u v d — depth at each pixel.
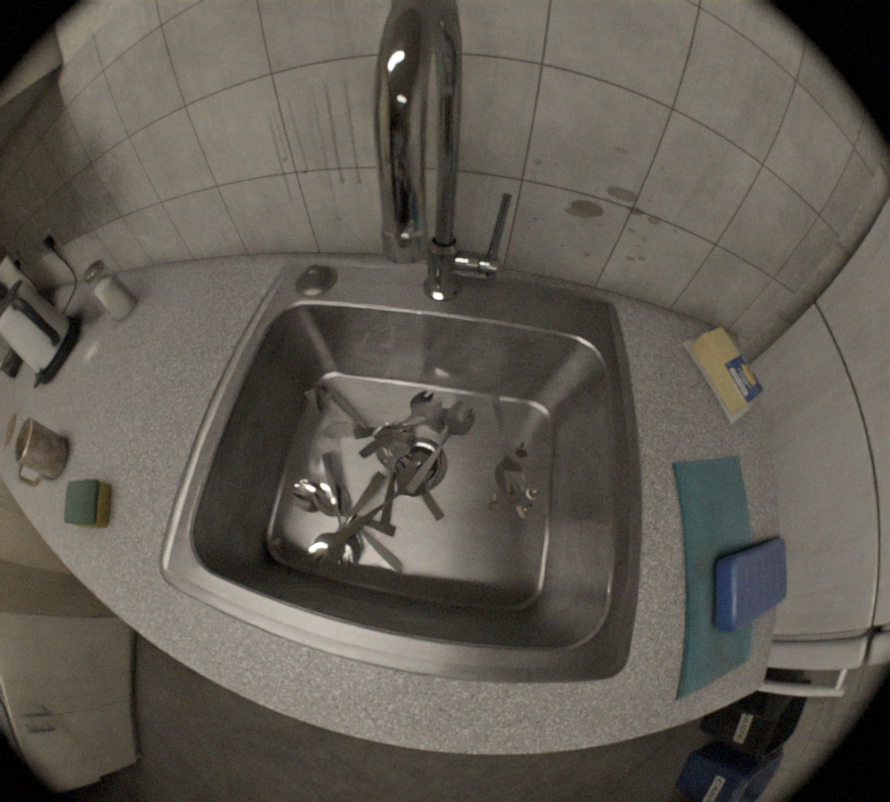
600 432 0.362
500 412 0.531
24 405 0.368
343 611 0.283
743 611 0.188
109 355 0.407
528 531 0.450
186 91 0.197
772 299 0.309
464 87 0.223
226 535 0.350
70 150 0.194
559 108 0.221
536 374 0.479
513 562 0.430
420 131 0.101
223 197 0.373
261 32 0.149
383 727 0.206
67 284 0.562
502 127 0.260
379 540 0.448
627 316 0.416
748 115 0.115
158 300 0.458
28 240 0.349
